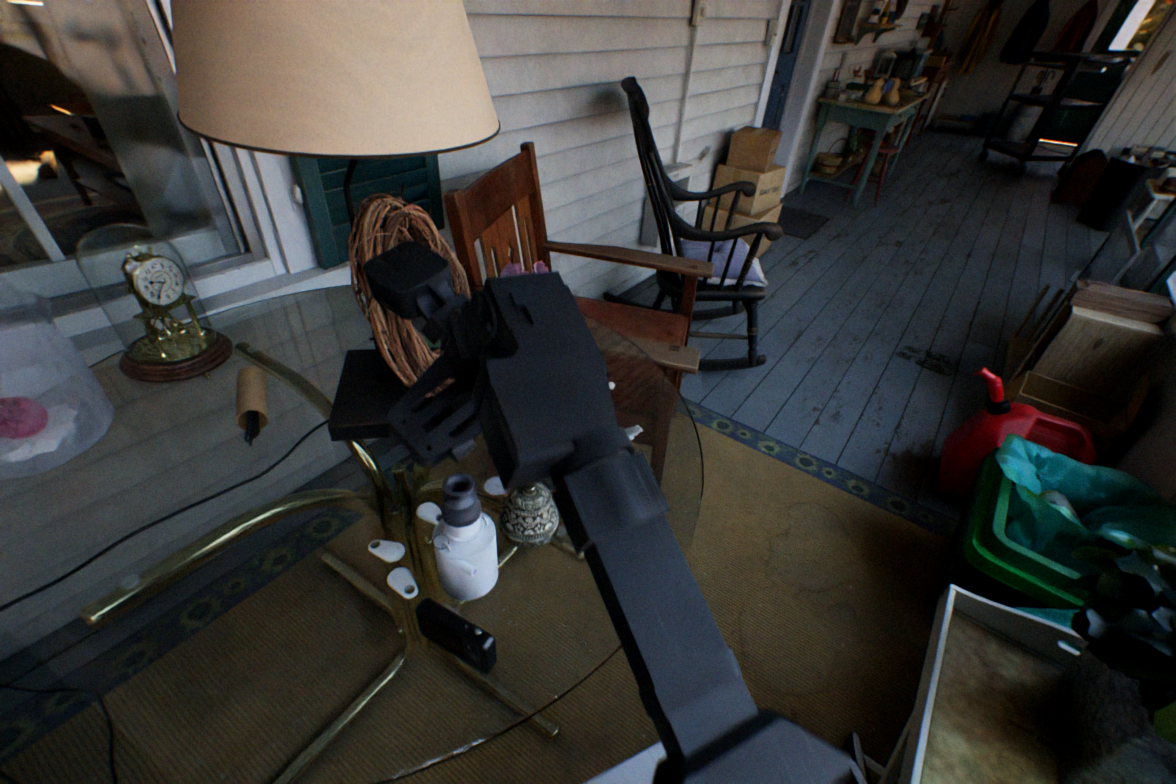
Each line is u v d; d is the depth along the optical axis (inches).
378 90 22.69
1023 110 296.95
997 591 53.59
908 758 33.54
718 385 96.70
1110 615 30.14
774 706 53.49
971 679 38.57
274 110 22.11
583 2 77.17
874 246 159.08
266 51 21.39
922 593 65.31
